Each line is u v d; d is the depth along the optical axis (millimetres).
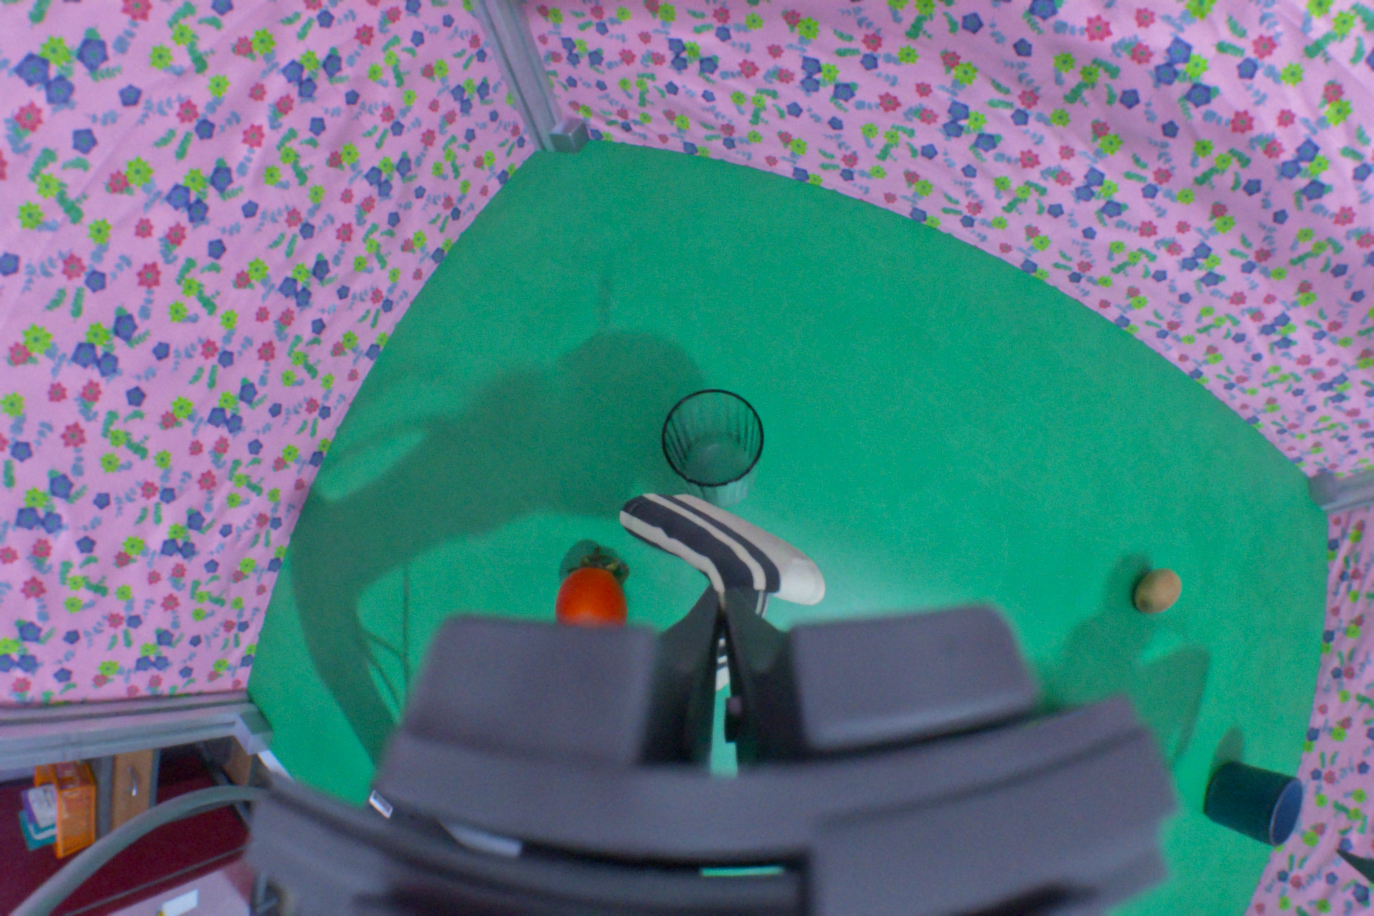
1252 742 225
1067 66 202
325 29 198
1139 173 236
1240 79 110
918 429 380
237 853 720
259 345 298
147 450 206
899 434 380
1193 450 342
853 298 423
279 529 381
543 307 449
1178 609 297
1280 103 98
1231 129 143
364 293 402
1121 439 357
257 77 174
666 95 424
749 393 402
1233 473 326
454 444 412
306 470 403
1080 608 317
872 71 305
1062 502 347
